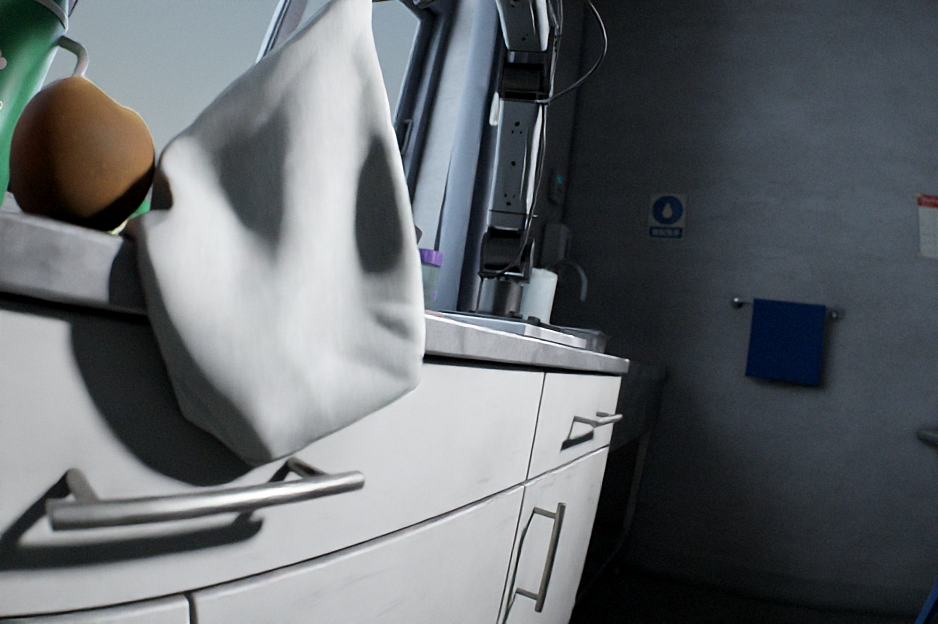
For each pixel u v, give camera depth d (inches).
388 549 13.51
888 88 54.85
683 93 74.34
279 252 8.21
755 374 59.91
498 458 19.38
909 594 42.36
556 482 26.31
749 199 66.55
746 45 68.98
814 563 52.29
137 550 6.83
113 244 6.10
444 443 15.70
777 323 59.31
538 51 24.59
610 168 79.66
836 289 57.84
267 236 8.26
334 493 9.17
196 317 6.80
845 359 55.78
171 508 6.06
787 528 55.75
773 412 60.26
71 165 5.89
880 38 55.44
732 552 59.19
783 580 54.12
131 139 6.84
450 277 44.08
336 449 11.42
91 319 6.22
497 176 26.87
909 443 48.27
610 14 84.00
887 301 53.32
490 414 18.34
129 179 7.04
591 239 79.60
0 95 11.84
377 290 10.04
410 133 53.05
